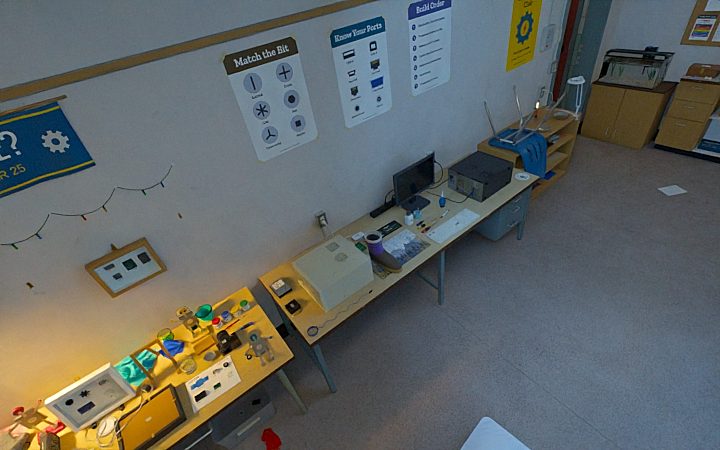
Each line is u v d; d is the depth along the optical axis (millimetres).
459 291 3081
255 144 2070
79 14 1384
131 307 2039
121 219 1802
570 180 4111
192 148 1864
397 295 3147
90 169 1627
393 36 2338
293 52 1971
